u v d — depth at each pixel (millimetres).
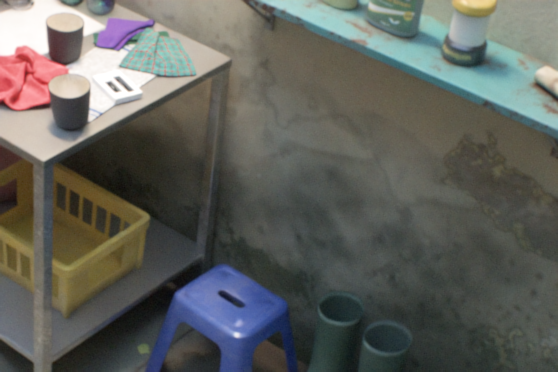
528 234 2550
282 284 3117
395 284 2859
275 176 2980
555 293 2566
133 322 3282
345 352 2884
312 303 3073
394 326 2835
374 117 2700
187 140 3140
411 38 2414
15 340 2913
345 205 2864
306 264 3031
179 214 3280
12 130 2604
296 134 2877
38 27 2965
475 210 2618
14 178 3211
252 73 2893
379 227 2821
